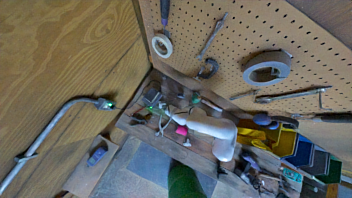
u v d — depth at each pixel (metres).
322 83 0.243
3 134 0.213
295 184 0.824
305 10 0.167
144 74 0.822
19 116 0.226
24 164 0.275
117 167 1.398
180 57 0.471
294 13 0.167
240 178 0.685
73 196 0.742
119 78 0.533
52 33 0.208
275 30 0.202
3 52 0.162
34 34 0.185
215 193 1.537
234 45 0.281
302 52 0.210
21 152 0.266
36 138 0.287
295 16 0.170
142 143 1.509
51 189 0.463
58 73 0.258
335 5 0.146
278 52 0.227
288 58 0.220
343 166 0.631
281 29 0.196
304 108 0.348
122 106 0.752
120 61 0.468
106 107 0.491
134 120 0.718
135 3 0.365
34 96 0.234
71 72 0.289
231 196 1.566
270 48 0.238
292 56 0.228
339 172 0.550
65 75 0.277
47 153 0.350
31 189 0.356
